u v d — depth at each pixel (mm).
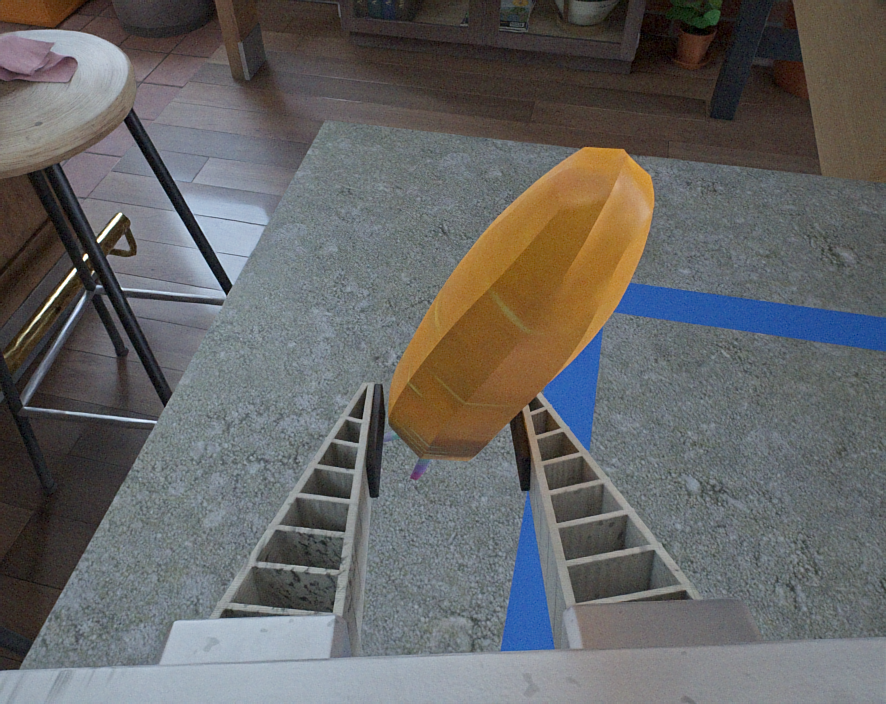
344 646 110
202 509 500
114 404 1606
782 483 507
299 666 90
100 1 2901
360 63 2555
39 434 1557
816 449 524
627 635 106
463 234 682
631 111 2333
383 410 182
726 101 2244
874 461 517
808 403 551
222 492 509
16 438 1551
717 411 547
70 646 442
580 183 68
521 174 741
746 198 710
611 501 139
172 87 2471
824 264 649
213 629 111
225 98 2418
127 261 1907
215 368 581
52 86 975
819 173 2110
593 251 71
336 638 109
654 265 651
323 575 124
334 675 89
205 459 526
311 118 2333
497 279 81
